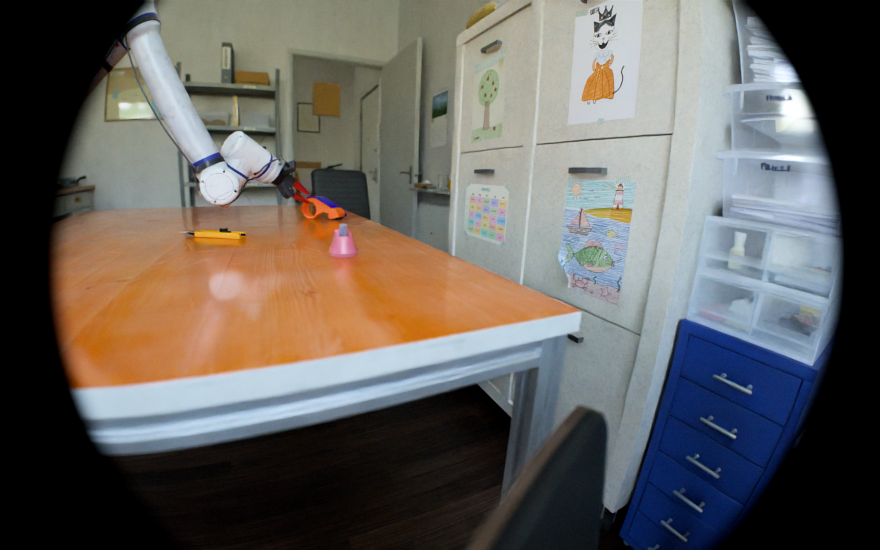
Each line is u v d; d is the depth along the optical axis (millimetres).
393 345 346
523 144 1080
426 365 380
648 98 704
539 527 212
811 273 500
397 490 1043
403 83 2954
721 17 595
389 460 1167
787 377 524
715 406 649
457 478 1103
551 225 1005
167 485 935
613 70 772
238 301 441
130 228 992
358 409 353
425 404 1492
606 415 859
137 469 961
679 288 701
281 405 324
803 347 555
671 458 738
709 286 726
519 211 1120
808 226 516
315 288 512
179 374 267
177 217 1287
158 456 1045
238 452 1132
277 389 299
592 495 306
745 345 595
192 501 901
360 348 337
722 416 635
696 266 716
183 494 918
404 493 1033
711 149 652
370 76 4407
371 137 4512
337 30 3157
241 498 948
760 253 837
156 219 1215
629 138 758
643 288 755
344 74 5165
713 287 737
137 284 479
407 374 371
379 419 1379
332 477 1073
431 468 1141
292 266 630
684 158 642
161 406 255
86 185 2498
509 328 411
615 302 823
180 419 273
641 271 757
